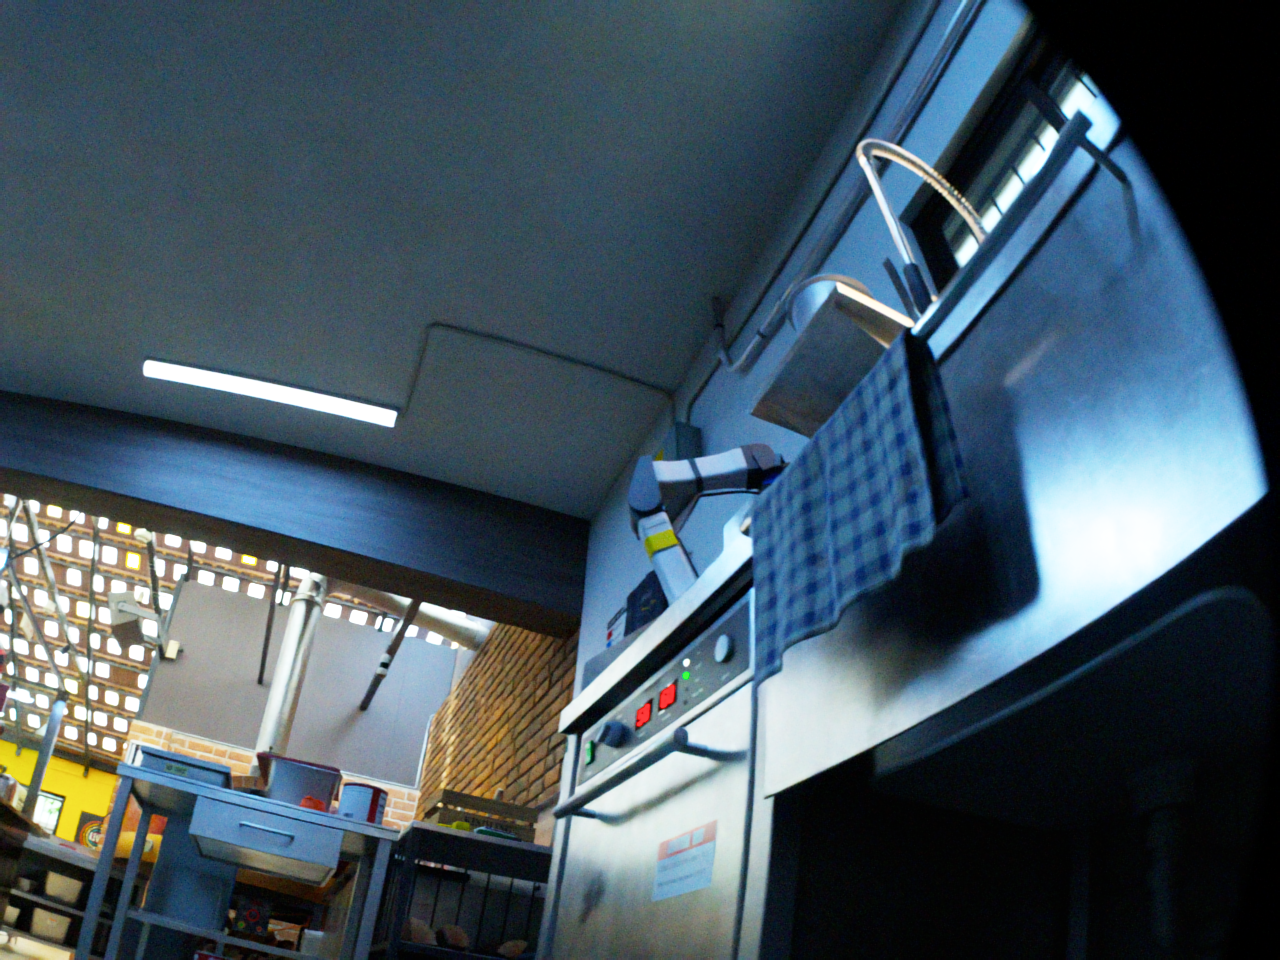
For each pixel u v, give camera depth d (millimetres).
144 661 9640
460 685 7151
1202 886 437
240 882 5421
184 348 3605
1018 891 790
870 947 749
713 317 2776
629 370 3162
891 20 1426
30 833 5340
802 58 1690
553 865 1381
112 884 6385
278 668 6115
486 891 3128
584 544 4129
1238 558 283
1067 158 294
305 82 2243
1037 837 821
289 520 3987
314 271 3049
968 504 493
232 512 3971
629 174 2315
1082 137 272
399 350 3376
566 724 1452
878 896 772
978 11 1028
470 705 6448
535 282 2869
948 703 486
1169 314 264
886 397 518
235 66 2210
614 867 1121
